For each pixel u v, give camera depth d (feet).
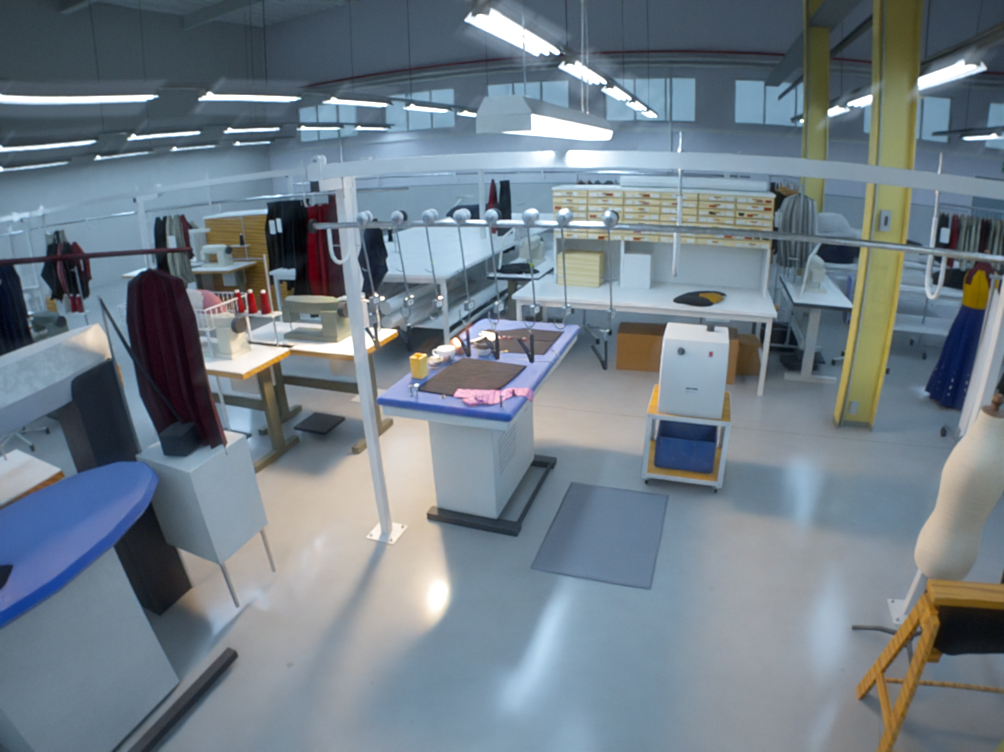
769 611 8.033
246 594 8.672
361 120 48.791
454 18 42.767
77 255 5.682
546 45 12.956
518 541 10.070
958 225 16.619
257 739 6.085
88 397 6.716
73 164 33.152
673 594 8.602
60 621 5.005
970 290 13.083
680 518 10.487
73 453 7.100
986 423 5.324
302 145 51.646
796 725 6.045
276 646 7.650
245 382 12.463
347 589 8.904
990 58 30.785
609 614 8.291
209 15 38.575
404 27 44.302
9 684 4.435
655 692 6.853
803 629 7.585
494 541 10.088
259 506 8.495
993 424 5.257
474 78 44.262
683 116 40.616
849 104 20.256
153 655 6.291
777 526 10.016
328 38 46.718
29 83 10.631
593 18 39.532
